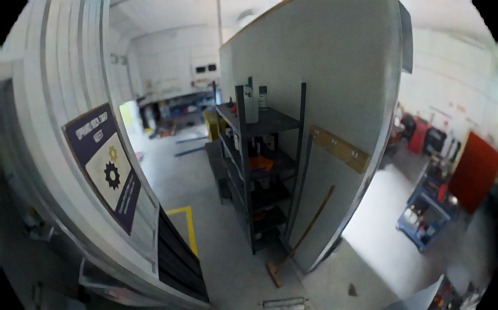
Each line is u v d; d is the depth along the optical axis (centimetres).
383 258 124.9
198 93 677.3
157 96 635.4
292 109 102.7
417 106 305.2
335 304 97.5
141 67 538.7
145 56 518.9
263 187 140.7
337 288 113.2
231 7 356.4
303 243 127.8
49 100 15.6
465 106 118.9
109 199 43.1
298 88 89.8
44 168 14.1
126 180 61.3
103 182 41.8
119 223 44.8
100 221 35.5
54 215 16.6
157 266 60.7
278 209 162.7
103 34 36.0
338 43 50.6
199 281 123.4
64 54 17.2
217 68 681.6
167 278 67.2
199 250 170.8
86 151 34.1
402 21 26.8
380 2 22.1
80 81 30.3
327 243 93.1
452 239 80.0
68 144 24.9
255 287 129.8
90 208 32.3
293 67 87.1
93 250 26.7
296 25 68.6
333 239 97.3
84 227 24.5
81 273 51.6
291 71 90.4
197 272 133.3
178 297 62.4
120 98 361.6
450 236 87.2
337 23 45.2
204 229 199.4
